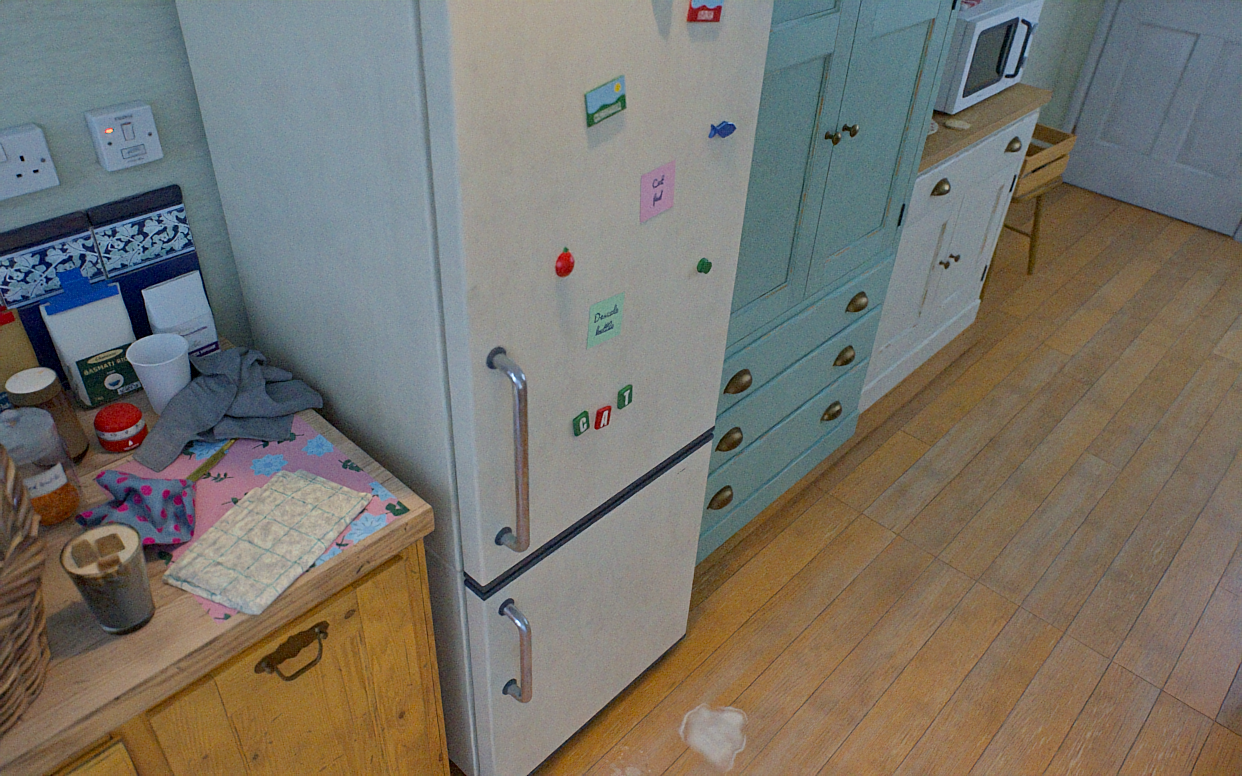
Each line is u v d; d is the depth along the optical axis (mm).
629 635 1963
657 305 1472
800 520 2615
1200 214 4318
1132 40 4218
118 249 1478
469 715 1742
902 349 3094
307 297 1463
